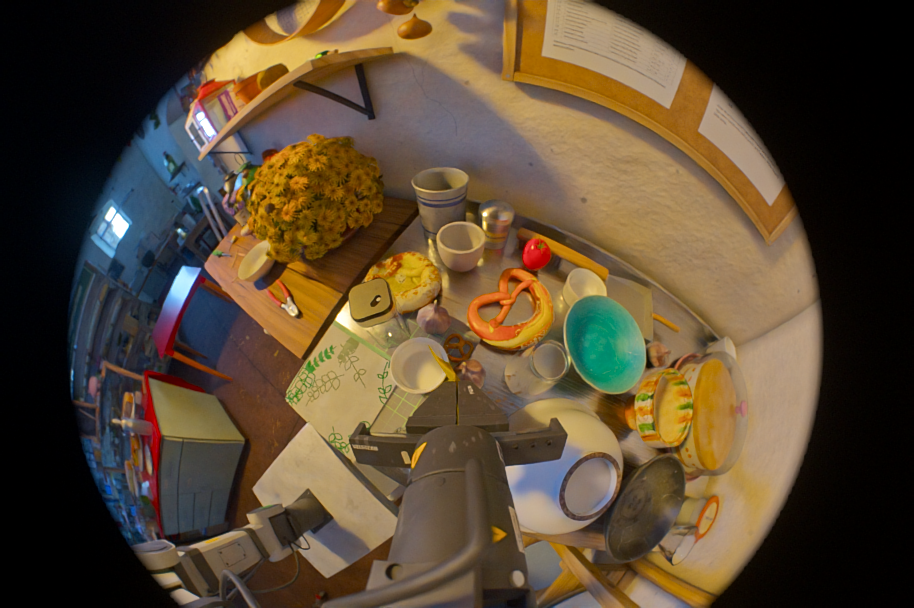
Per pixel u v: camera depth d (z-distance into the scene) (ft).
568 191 1.123
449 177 1.263
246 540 0.417
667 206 0.720
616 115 0.466
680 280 1.051
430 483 0.271
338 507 1.104
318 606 1.698
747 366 0.683
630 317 1.012
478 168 1.299
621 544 0.633
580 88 0.412
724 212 0.391
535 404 1.082
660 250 1.011
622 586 0.634
